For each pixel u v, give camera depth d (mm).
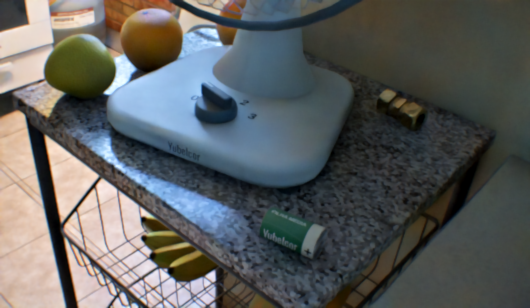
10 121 2180
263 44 567
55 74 578
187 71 611
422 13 630
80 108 593
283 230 422
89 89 586
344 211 479
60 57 575
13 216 1723
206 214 464
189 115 533
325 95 585
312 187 504
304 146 501
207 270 737
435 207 724
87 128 561
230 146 493
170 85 581
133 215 1769
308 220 466
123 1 2835
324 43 743
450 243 482
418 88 672
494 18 575
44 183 676
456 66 627
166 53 640
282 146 499
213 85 532
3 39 2008
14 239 1639
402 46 665
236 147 493
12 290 1477
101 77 586
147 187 489
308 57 740
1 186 1841
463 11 595
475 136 599
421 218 747
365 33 693
